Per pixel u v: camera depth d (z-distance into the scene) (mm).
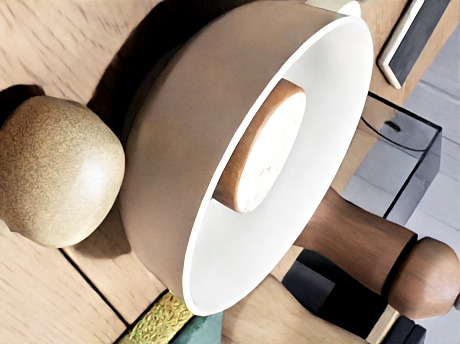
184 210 315
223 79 315
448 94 2512
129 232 347
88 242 398
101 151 281
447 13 747
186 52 331
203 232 423
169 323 491
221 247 422
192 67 323
